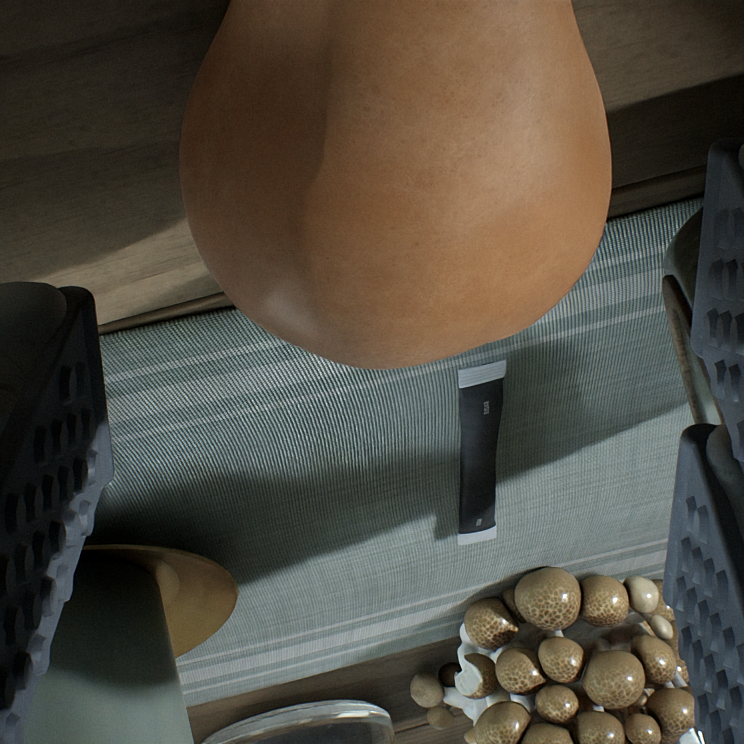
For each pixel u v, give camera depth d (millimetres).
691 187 344
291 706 598
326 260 222
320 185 217
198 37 261
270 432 392
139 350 341
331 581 491
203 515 425
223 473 405
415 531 473
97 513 407
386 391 388
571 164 225
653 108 313
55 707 394
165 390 359
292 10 211
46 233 298
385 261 220
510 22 208
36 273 309
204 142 230
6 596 101
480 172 216
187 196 239
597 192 233
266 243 226
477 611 534
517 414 420
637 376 418
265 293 232
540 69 215
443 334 231
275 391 373
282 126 218
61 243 302
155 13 254
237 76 223
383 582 503
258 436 392
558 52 218
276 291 230
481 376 386
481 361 387
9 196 285
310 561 472
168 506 414
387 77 209
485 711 521
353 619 526
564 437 441
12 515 102
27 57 254
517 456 444
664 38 294
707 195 118
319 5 207
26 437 108
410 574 503
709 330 118
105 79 264
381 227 218
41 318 119
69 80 262
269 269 228
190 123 236
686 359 351
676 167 335
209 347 347
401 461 427
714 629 117
